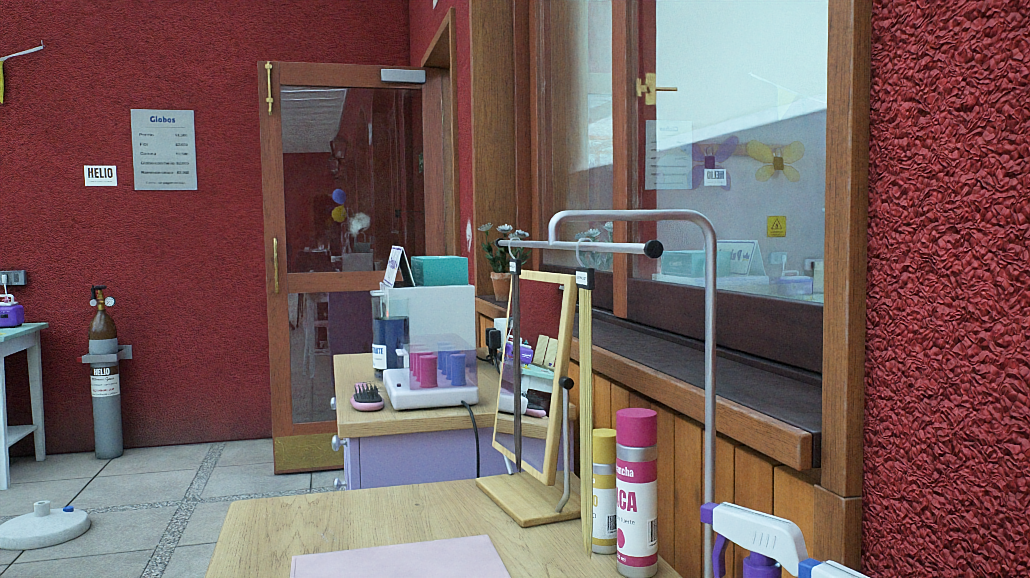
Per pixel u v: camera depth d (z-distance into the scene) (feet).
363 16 15.021
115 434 13.908
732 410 3.137
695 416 3.458
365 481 4.769
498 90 8.795
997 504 2.086
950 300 2.220
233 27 14.466
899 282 2.416
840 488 2.618
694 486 3.738
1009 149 2.013
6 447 12.277
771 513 3.093
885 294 2.478
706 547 2.852
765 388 3.468
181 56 14.284
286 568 3.385
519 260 3.125
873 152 2.510
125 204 14.233
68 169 13.963
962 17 2.145
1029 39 1.945
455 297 6.436
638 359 4.302
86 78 13.929
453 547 3.562
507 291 8.047
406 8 15.208
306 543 3.657
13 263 13.856
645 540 3.211
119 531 10.448
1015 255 2.006
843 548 2.620
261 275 14.903
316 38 14.838
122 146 14.152
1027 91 1.956
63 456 14.094
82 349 14.230
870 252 2.540
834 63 2.574
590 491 2.336
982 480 2.132
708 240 2.761
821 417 2.921
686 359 4.278
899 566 2.458
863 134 2.522
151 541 10.087
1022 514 2.011
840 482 2.617
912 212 2.352
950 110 2.197
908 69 2.349
